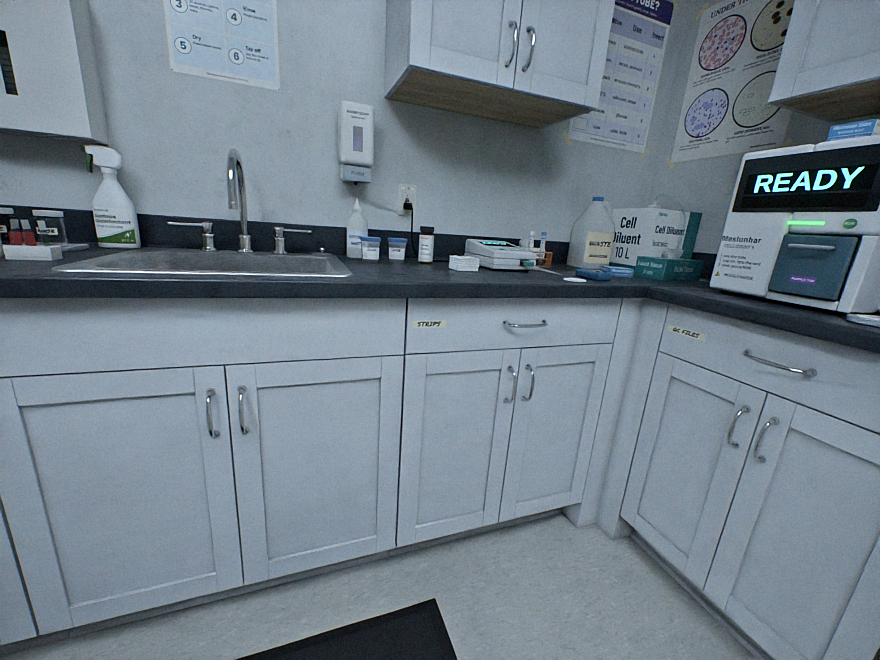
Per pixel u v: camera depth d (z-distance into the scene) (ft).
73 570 2.676
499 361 3.470
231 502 2.926
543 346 3.646
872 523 2.396
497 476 3.855
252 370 2.713
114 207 3.448
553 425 3.977
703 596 3.720
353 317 2.871
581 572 3.960
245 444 2.842
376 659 3.005
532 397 3.766
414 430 3.345
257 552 3.123
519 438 3.820
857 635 2.458
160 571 2.902
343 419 3.100
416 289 2.869
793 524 2.784
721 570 3.253
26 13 2.929
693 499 3.496
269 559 3.208
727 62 4.902
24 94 3.043
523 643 3.236
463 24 3.432
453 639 3.226
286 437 2.968
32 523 2.482
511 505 4.044
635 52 5.262
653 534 3.880
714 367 3.258
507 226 5.297
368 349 2.984
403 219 4.754
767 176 3.126
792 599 2.804
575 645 3.251
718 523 3.265
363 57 4.120
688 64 5.390
